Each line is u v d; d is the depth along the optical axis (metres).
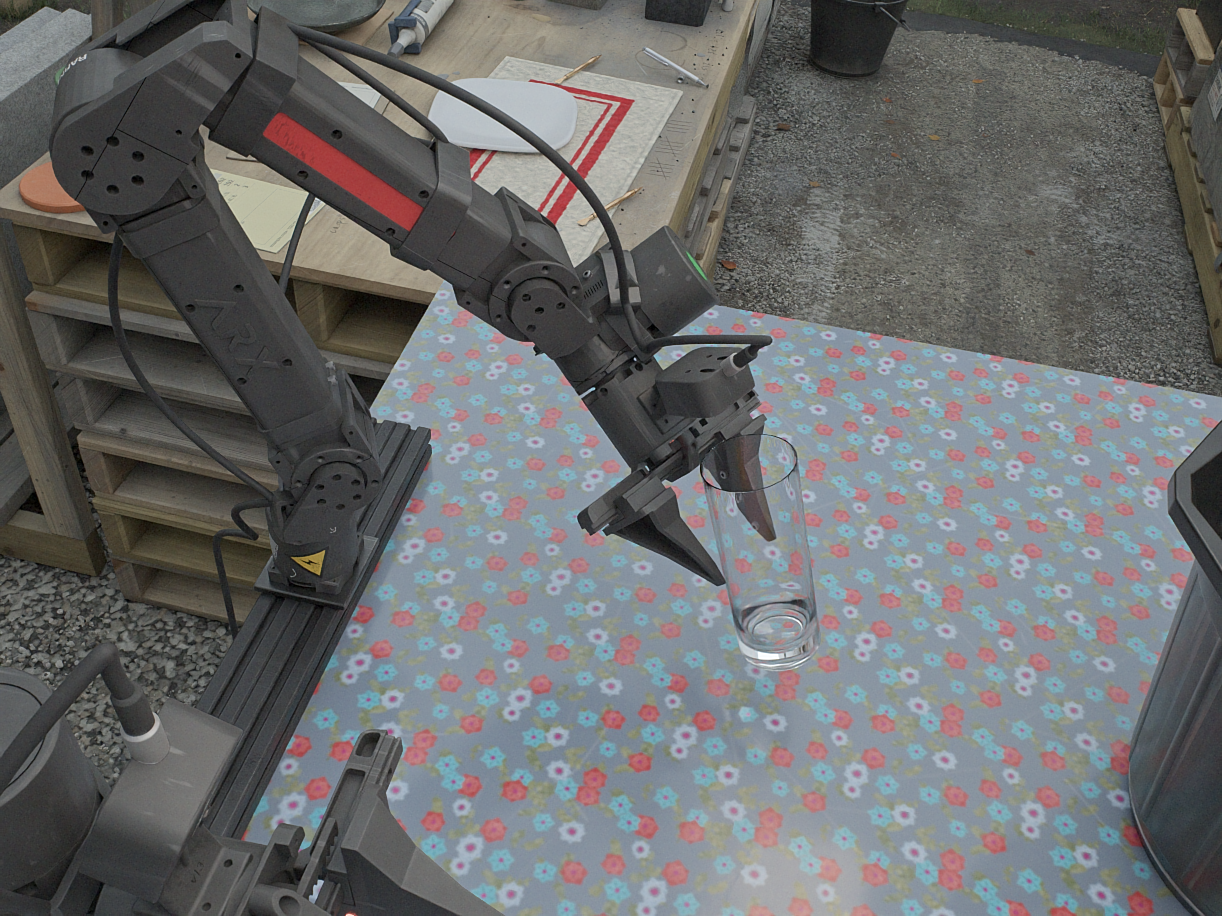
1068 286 2.933
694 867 0.765
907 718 0.862
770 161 3.303
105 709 1.860
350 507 0.804
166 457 1.739
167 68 0.575
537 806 0.789
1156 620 0.948
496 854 0.762
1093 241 3.101
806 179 3.235
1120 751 0.853
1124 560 0.995
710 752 0.829
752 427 0.811
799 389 1.132
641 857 0.767
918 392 1.141
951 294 2.871
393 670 0.861
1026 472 1.068
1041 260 3.014
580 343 0.761
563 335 0.753
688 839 0.779
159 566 1.926
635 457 0.795
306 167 0.645
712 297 0.773
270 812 0.772
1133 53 4.004
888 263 2.953
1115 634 0.934
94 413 1.746
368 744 0.479
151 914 0.393
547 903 0.740
